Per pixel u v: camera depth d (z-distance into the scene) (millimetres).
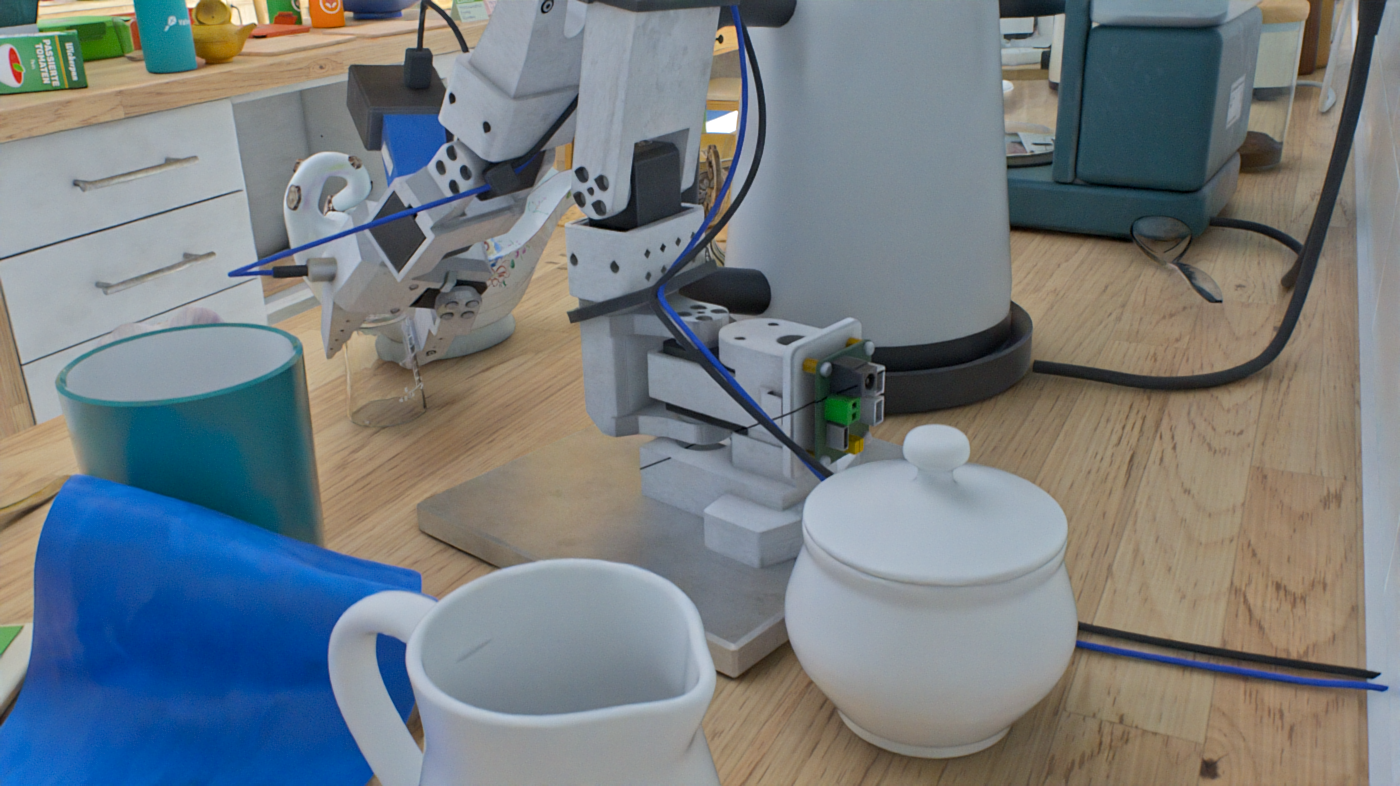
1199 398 627
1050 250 885
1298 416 603
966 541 349
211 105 1906
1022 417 611
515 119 488
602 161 461
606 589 288
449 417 632
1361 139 1194
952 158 596
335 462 585
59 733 383
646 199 478
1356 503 519
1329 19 1645
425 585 478
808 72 589
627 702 301
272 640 377
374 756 311
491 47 480
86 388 445
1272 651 422
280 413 429
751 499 473
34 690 386
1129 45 845
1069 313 756
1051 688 364
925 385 612
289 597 373
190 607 368
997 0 608
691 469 490
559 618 291
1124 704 397
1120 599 455
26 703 385
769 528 452
